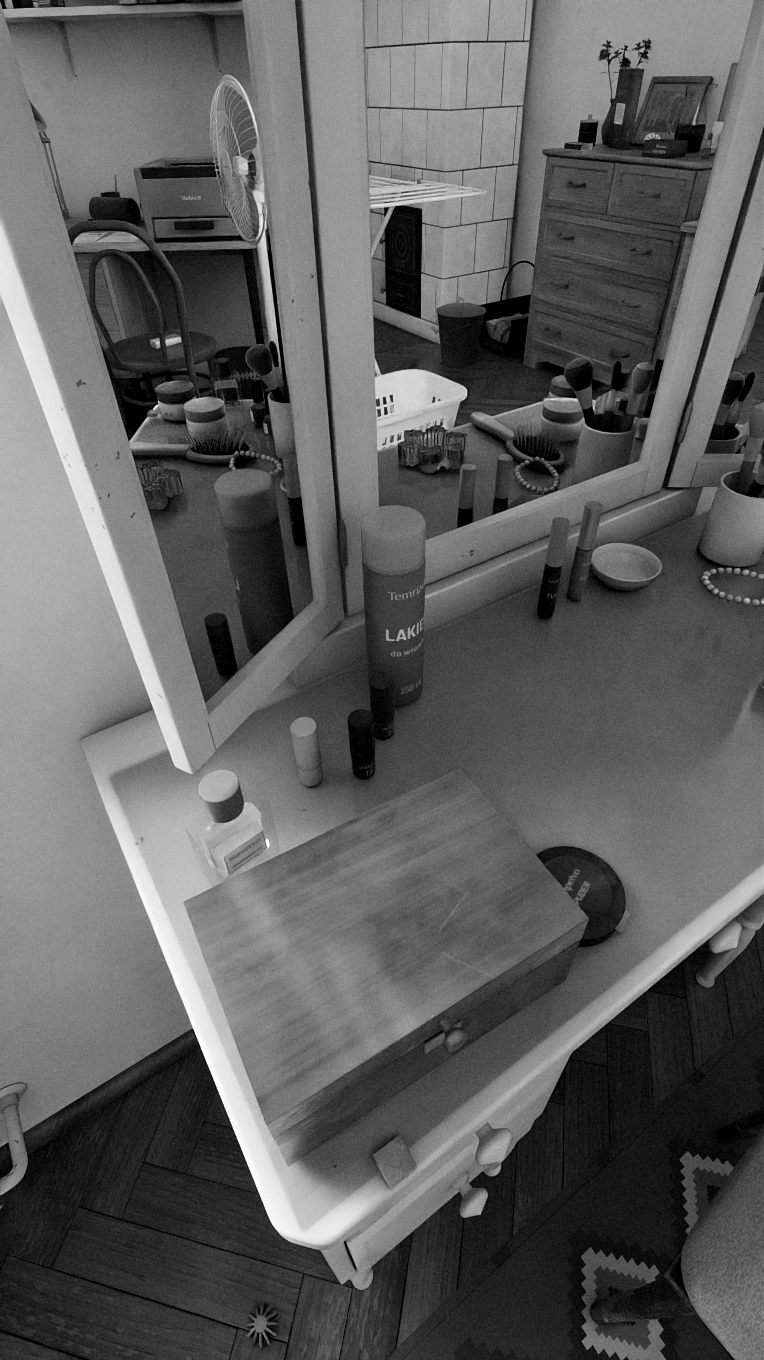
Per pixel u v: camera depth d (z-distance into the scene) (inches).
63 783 26.00
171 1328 33.59
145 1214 36.99
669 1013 44.18
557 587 27.32
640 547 30.57
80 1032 36.22
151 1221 36.75
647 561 30.38
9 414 17.95
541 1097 24.65
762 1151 24.28
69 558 21.09
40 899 28.87
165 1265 35.38
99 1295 34.56
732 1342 20.82
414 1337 33.11
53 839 27.34
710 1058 42.08
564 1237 35.69
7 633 21.36
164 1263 35.44
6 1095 35.26
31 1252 35.89
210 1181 38.04
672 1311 25.76
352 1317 33.74
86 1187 37.97
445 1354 32.54
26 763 24.54
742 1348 20.65
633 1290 29.11
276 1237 36.13
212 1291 34.58
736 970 46.16
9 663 21.97
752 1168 23.90
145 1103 41.00
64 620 22.18
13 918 28.62
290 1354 32.82
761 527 29.34
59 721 24.30
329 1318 33.73
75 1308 34.21
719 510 29.91
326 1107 13.27
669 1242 35.42
